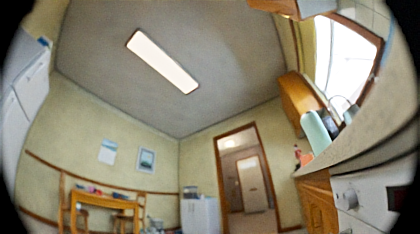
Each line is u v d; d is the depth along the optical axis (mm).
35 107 338
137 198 1545
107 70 1357
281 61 1542
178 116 2504
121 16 820
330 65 626
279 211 1296
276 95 2188
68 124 1093
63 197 573
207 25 1122
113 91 1708
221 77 1784
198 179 2420
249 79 1842
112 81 1540
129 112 2223
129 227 1246
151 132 2658
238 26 1139
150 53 1258
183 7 914
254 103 2355
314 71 895
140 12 857
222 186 2102
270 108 2191
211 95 2090
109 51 1132
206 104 2274
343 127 653
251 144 4261
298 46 897
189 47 1341
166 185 2369
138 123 2430
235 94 2112
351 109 224
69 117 1132
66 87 1128
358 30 161
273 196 1462
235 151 4715
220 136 2599
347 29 249
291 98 1245
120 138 1929
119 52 1193
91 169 1234
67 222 429
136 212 1094
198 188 2311
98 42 967
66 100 1115
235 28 1162
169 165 2707
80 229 570
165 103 2142
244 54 1468
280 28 1027
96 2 533
